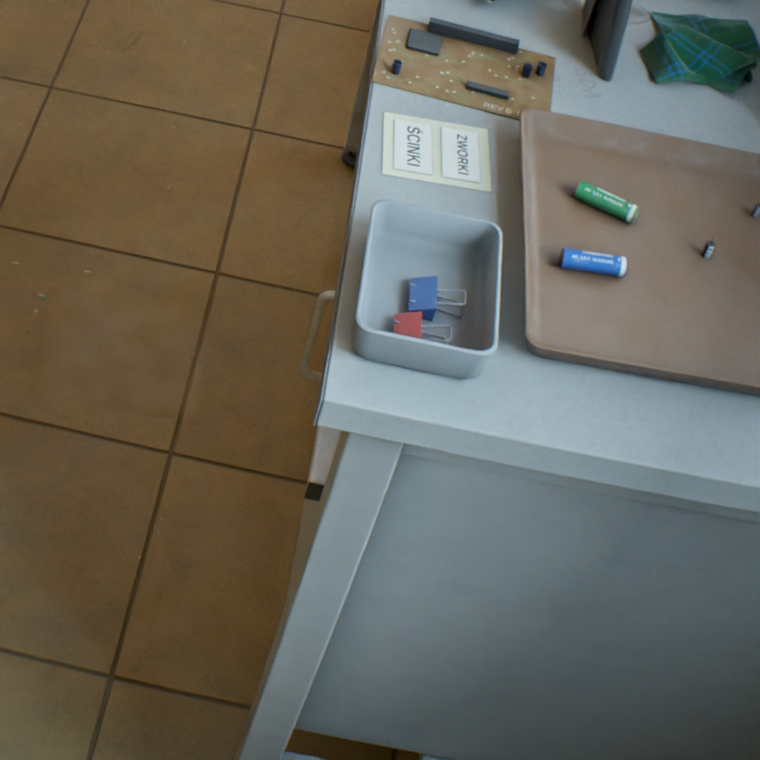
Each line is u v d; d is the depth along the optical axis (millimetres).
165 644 1614
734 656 1123
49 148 2238
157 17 2515
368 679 1254
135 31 2479
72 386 1892
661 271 1026
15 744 1505
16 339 1945
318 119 2340
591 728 1238
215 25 2510
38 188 2169
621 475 906
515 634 1163
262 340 1976
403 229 1027
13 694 1552
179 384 1908
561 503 1041
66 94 2339
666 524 1032
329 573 1086
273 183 2217
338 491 1018
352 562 1070
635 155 1122
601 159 1117
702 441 911
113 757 1502
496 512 1064
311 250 2114
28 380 1894
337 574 1084
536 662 1184
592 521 1047
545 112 1128
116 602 1652
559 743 1265
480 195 1080
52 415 1853
